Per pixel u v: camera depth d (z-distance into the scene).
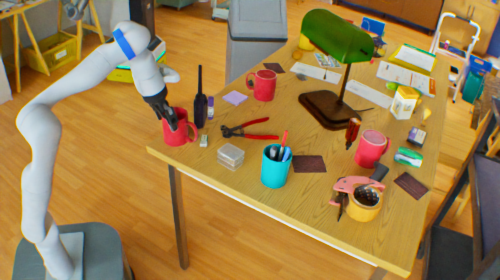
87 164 2.052
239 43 2.126
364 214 0.898
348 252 0.952
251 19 2.091
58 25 3.094
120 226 1.733
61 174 1.966
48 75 2.848
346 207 0.936
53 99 0.758
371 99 1.425
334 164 1.095
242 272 1.599
